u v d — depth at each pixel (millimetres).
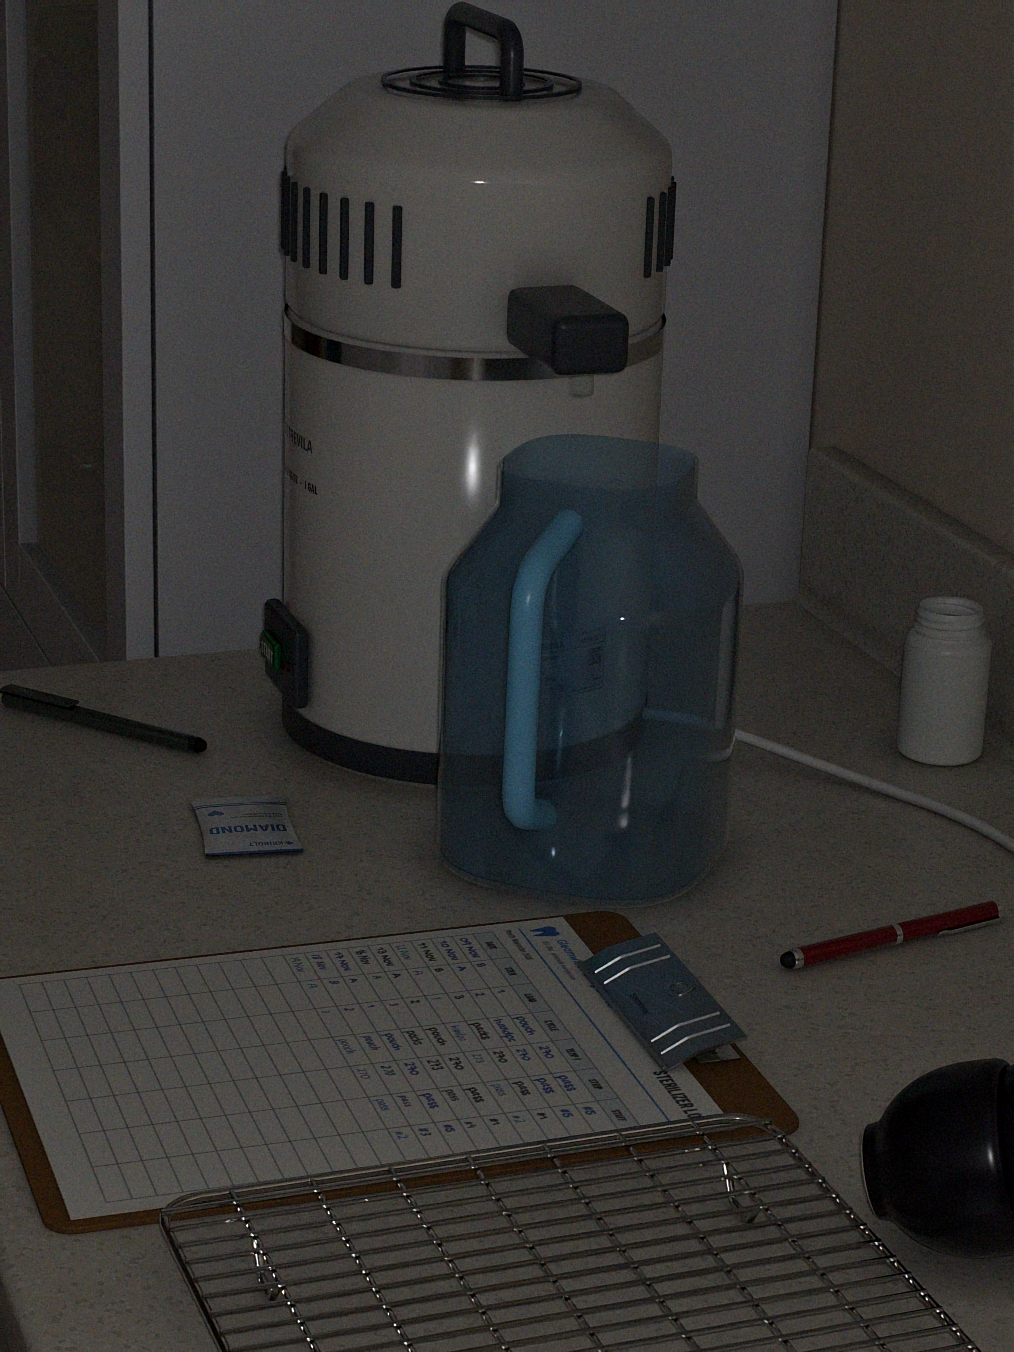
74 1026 1308
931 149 1733
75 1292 1113
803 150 1848
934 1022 1346
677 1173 1211
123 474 1772
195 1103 1245
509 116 1494
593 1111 1249
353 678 1587
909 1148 1127
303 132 1544
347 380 1535
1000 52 1647
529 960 1385
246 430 1786
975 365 1707
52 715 1672
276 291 1763
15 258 2051
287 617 1619
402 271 1499
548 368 1452
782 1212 1183
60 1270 1127
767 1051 1315
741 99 1823
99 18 1724
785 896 1473
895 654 1792
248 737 1655
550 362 1445
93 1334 1086
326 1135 1223
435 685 1569
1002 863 1519
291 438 1593
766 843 1535
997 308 1677
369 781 1599
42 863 1485
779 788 1607
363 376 1528
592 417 1539
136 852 1501
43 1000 1331
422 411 1520
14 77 2009
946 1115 1123
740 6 1802
